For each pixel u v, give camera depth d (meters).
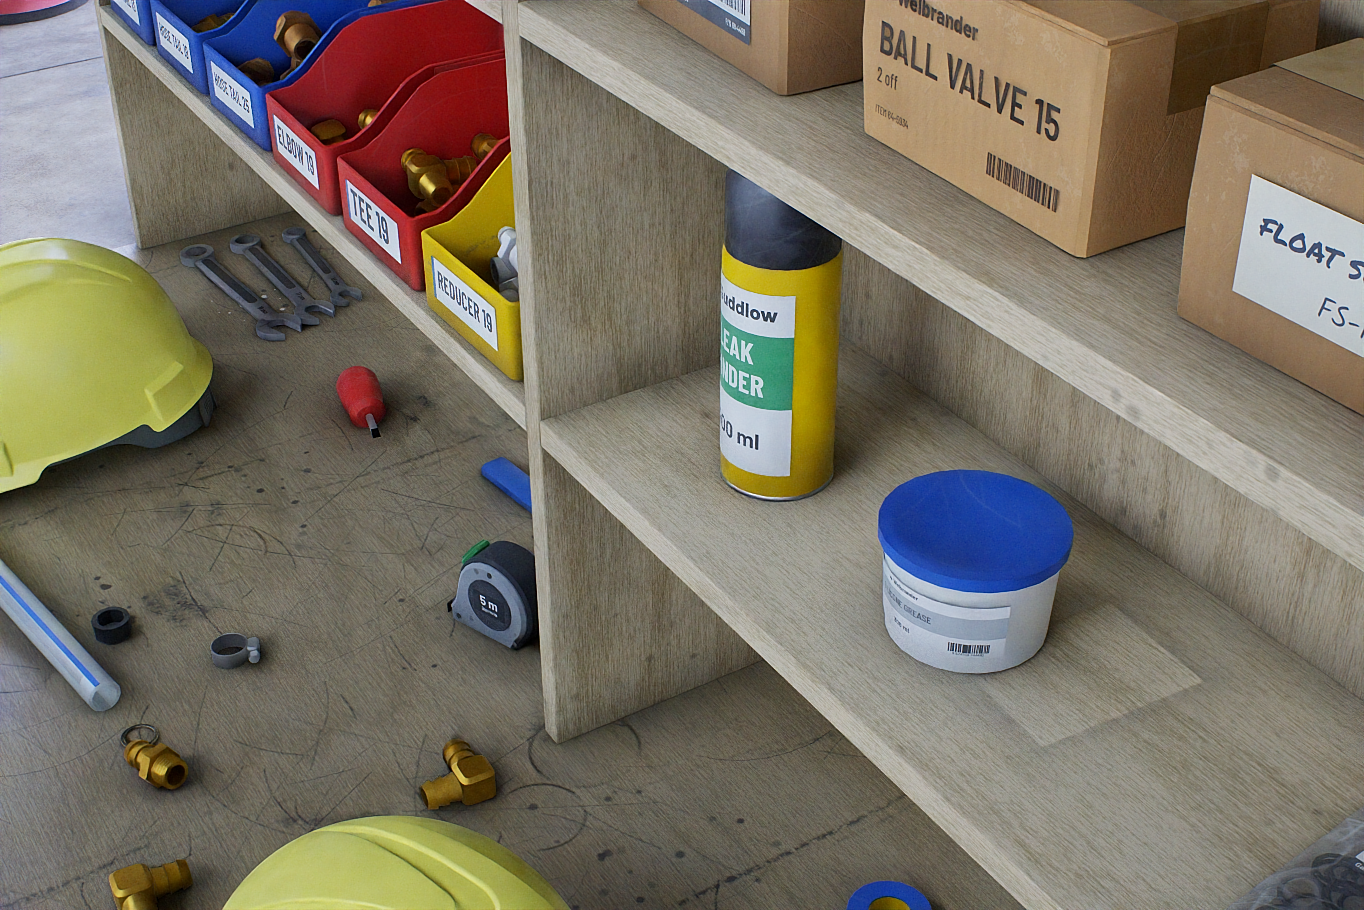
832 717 0.903
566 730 1.250
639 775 1.227
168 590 1.400
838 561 0.989
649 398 1.132
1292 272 0.621
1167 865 0.799
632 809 1.200
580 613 1.205
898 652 0.924
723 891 1.138
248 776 1.227
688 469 1.065
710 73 0.883
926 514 0.916
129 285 1.515
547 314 1.077
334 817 1.194
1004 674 0.909
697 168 1.086
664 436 1.095
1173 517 0.972
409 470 1.538
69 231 3.968
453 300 1.186
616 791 1.214
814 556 0.993
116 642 1.342
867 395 1.133
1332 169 0.596
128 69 1.789
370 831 0.953
